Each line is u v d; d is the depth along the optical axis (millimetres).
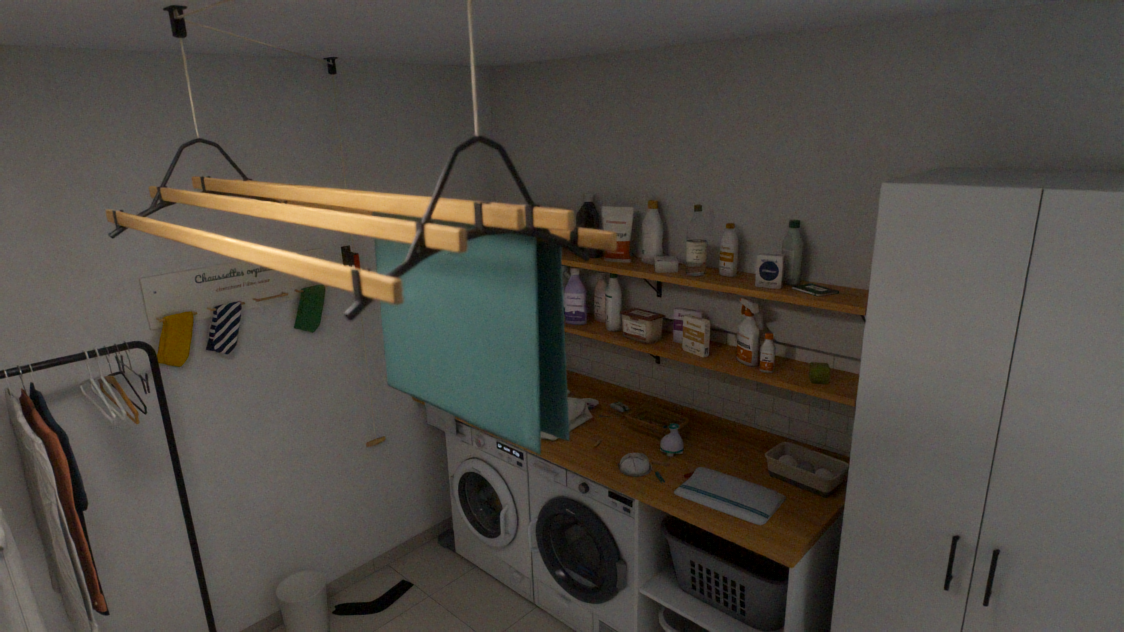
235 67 2529
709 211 2712
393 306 1475
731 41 2482
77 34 1879
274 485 2958
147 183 2386
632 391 3205
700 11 1804
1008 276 1577
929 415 1774
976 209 1591
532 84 3219
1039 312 1551
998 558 1738
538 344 1182
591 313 3295
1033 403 1602
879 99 2182
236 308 2614
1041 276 1533
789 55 2348
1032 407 1606
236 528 2865
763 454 2695
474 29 2021
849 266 2374
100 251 2319
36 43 2038
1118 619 1584
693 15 1872
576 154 3129
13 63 2063
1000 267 1584
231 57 2512
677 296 2918
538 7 1662
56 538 1931
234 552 2878
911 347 1766
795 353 2592
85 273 2299
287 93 2688
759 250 2599
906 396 1804
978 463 1718
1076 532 1602
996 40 1933
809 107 2342
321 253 2903
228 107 2536
